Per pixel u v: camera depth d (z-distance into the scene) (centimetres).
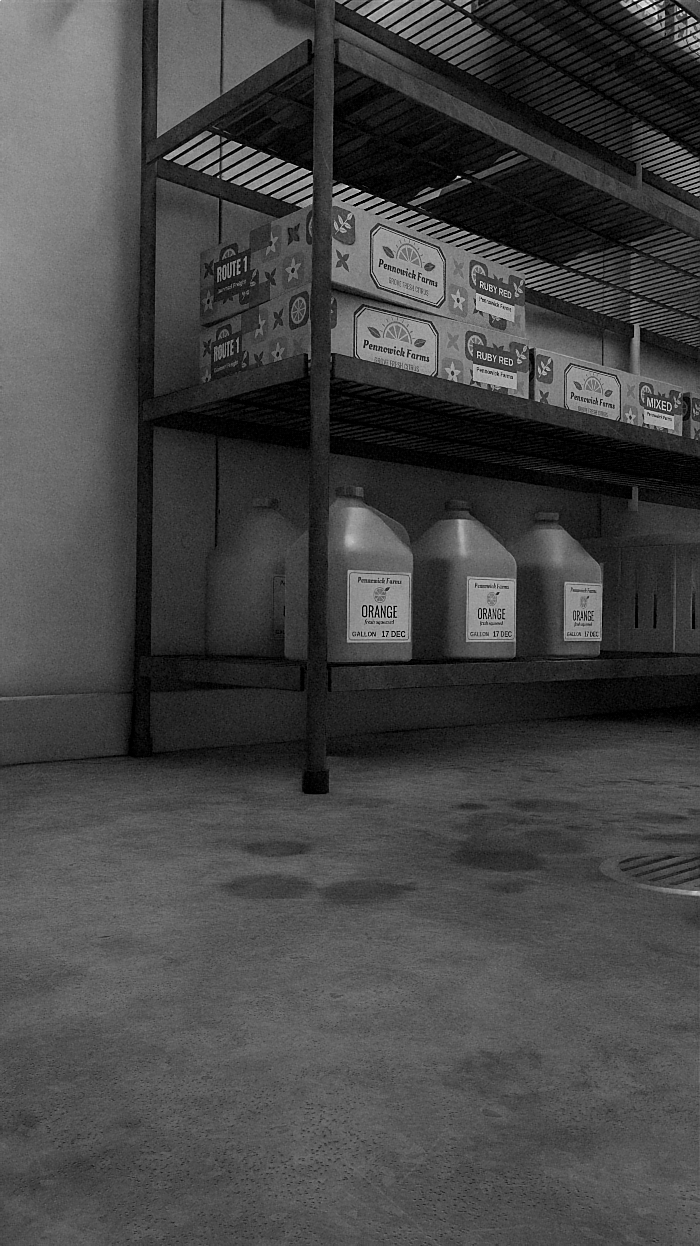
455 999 59.3
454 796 128.2
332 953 67.2
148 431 161.3
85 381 160.3
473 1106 46.2
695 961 66.5
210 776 142.1
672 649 212.9
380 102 149.1
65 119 157.7
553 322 238.6
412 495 208.4
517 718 227.2
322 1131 43.8
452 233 194.8
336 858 94.0
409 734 197.8
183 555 172.4
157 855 94.4
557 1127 44.4
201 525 174.8
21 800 121.8
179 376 171.6
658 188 260.7
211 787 132.9
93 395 161.2
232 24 178.1
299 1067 50.0
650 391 189.4
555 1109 46.0
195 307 173.6
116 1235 36.2
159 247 168.9
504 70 211.1
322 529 129.0
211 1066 50.0
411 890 83.2
